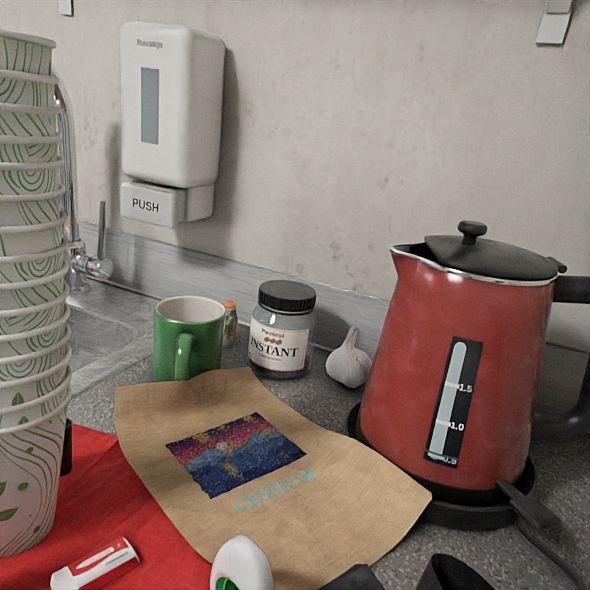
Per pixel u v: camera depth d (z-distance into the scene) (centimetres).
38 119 28.8
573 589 40.5
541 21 53.5
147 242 83.1
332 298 71.2
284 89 67.3
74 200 78.6
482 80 57.3
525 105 56.2
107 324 75.5
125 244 85.2
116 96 79.2
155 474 45.9
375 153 64.2
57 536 39.2
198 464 47.7
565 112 54.8
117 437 50.4
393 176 64.0
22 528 36.8
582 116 54.3
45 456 35.8
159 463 47.3
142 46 63.9
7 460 33.9
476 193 60.4
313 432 53.6
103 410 54.4
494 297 40.3
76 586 34.6
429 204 63.0
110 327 75.3
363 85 62.8
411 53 59.7
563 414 49.7
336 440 51.0
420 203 63.4
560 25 52.9
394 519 43.2
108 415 53.7
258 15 66.4
